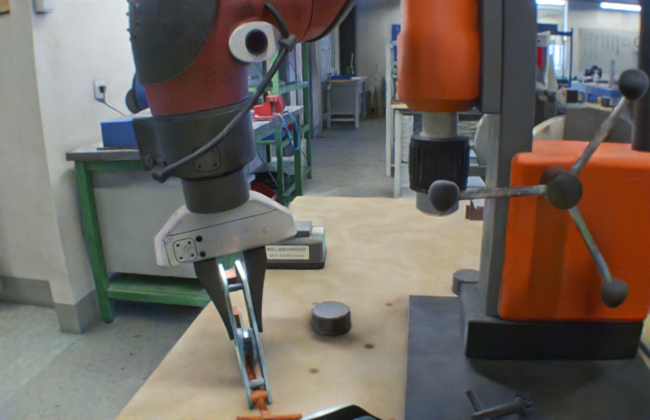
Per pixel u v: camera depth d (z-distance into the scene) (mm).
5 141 2233
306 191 4604
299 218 1041
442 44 419
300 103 7451
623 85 349
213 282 452
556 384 443
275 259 783
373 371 520
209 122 372
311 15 403
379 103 9798
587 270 442
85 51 2176
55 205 2033
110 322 2322
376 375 512
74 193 2163
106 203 2174
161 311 2438
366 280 740
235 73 373
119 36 2448
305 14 398
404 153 5088
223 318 470
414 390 454
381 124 9090
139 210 2149
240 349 465
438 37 418
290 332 604
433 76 429
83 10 2128
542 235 442
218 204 409
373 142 7153
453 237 900
